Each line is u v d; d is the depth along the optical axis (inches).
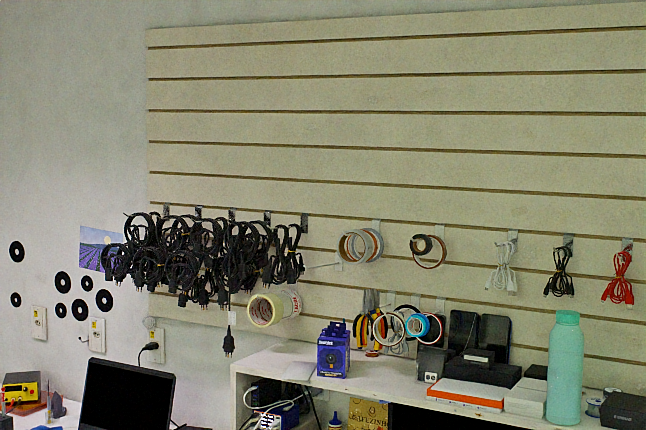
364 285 90.87
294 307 92.48
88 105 109.66
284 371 84.12
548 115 79.81
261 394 87.70
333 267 92.60
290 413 87.79
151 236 98.88
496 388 75.73
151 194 104.75
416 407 83.38
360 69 88.69
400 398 76.96
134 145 106.35
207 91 98.95
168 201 103.48
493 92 81.75
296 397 92.14
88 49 108.74
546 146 79.68
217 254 100.34
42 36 112.67
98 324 111.97
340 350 81.73
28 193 116.88
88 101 109.59
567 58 77.95
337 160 91.10
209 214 100.50
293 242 94.91
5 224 119.85
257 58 95.02
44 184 115.12
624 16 75.12
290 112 94.10
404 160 87.14
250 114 96.21
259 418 87.69
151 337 107.43
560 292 80.31
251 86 95.78
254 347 99.91
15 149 117.36
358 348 85.32
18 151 117.09
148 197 105.04
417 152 86.33
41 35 112.75
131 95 105.82
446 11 84.12
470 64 82.65
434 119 85.07
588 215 78.33
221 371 102.74
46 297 117.02
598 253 78.19
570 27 77.55
